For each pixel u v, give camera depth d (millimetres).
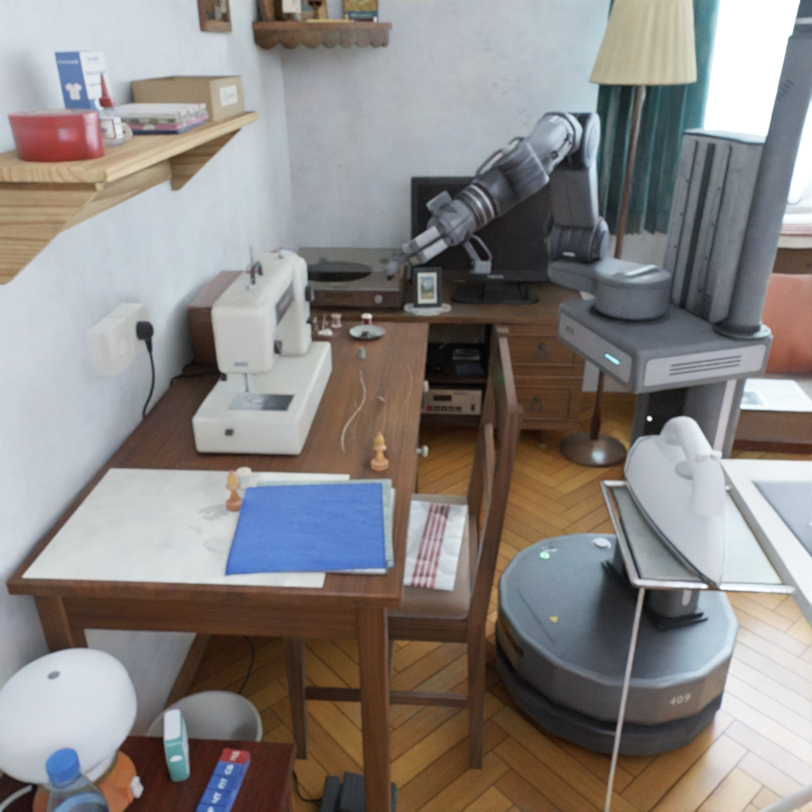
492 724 1734
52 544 1128
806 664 1896
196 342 1728
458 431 3019
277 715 1764
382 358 1771
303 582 1040
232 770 1031
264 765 1063
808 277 2466
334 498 1216
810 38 1089
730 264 1320
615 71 2180
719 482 878
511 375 1399
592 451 2789
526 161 1075
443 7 2607
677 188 1415
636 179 2561
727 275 1330
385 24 2568
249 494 1229
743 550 935
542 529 2412
